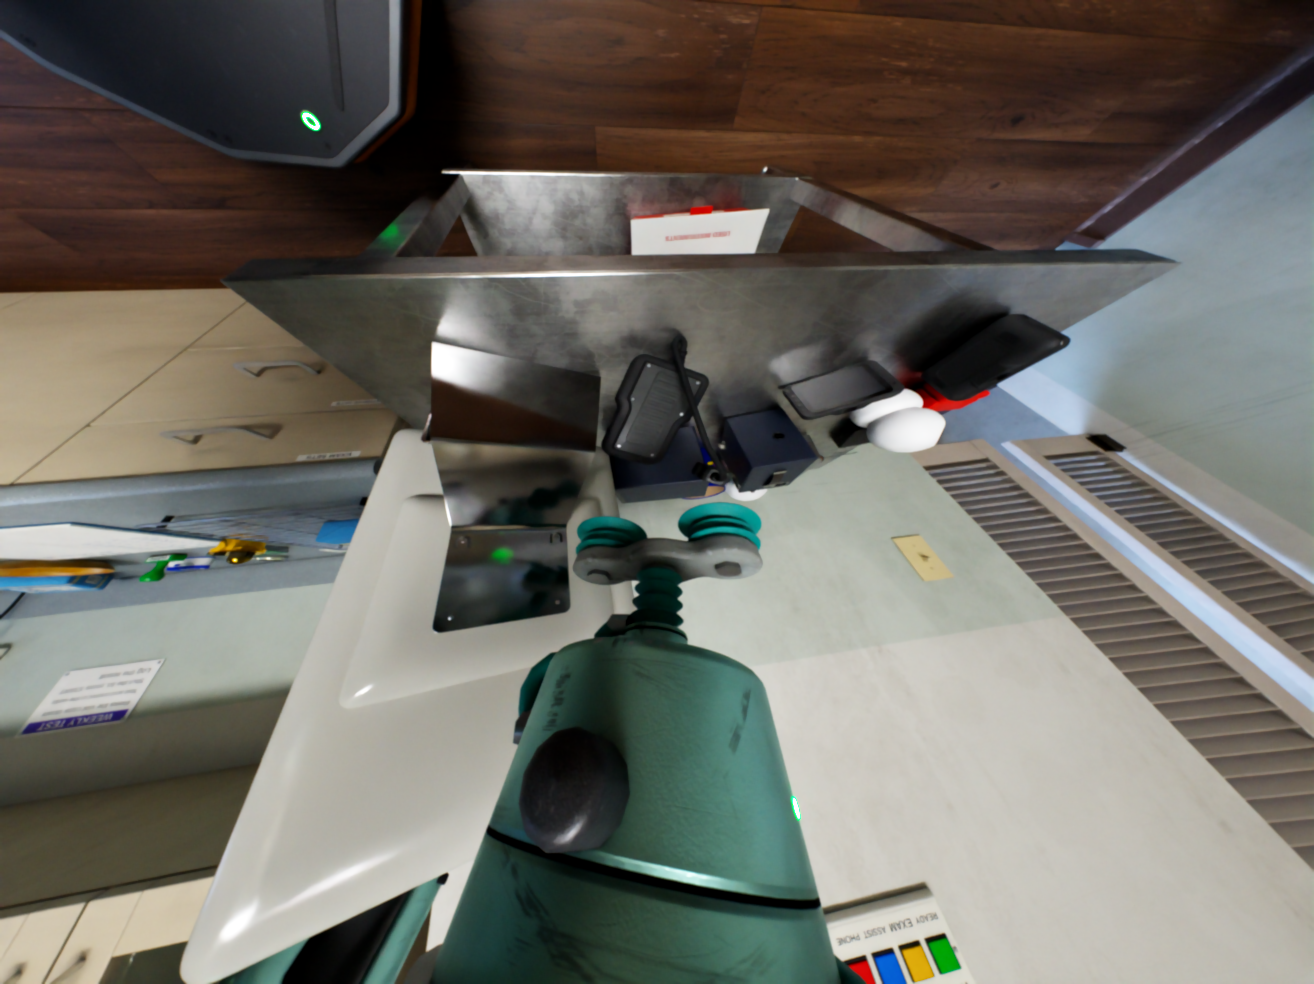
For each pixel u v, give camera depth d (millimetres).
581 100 554
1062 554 668
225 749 618
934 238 379
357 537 171
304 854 104
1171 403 813
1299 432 670
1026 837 380
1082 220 888
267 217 660
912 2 496
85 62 354
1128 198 825
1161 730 449
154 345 560
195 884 337
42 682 674
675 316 239
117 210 621
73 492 346
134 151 549
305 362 542
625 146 620
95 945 312
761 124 613
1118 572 638
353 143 441
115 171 569
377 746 125
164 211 631
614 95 553
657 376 255
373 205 662
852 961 315
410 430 225
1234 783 466
